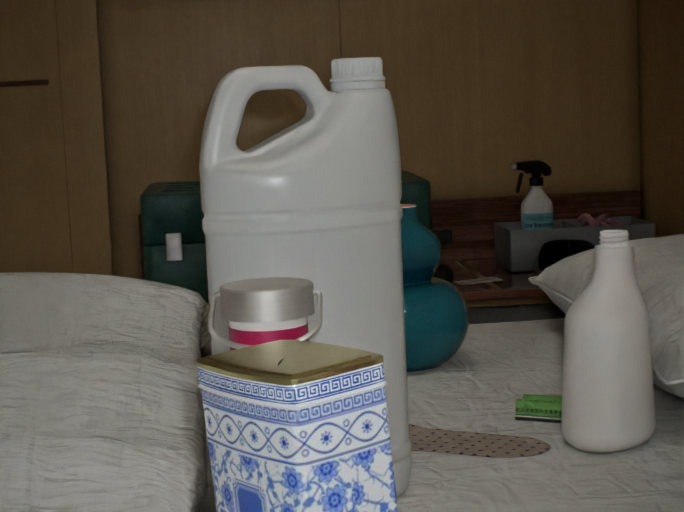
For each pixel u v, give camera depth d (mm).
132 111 3448
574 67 3531
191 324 1644
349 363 664
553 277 1794
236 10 3438
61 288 1644
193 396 1223
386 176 1071
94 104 3396
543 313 3591
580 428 1217
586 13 3516
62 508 926
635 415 1216
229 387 682
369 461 668
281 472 658
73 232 3432
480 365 1623
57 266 3439
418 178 3077
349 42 3473
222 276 1049
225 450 699
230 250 1042
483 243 3541
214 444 711
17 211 3413
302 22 3456
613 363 1205
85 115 3398
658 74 3387
